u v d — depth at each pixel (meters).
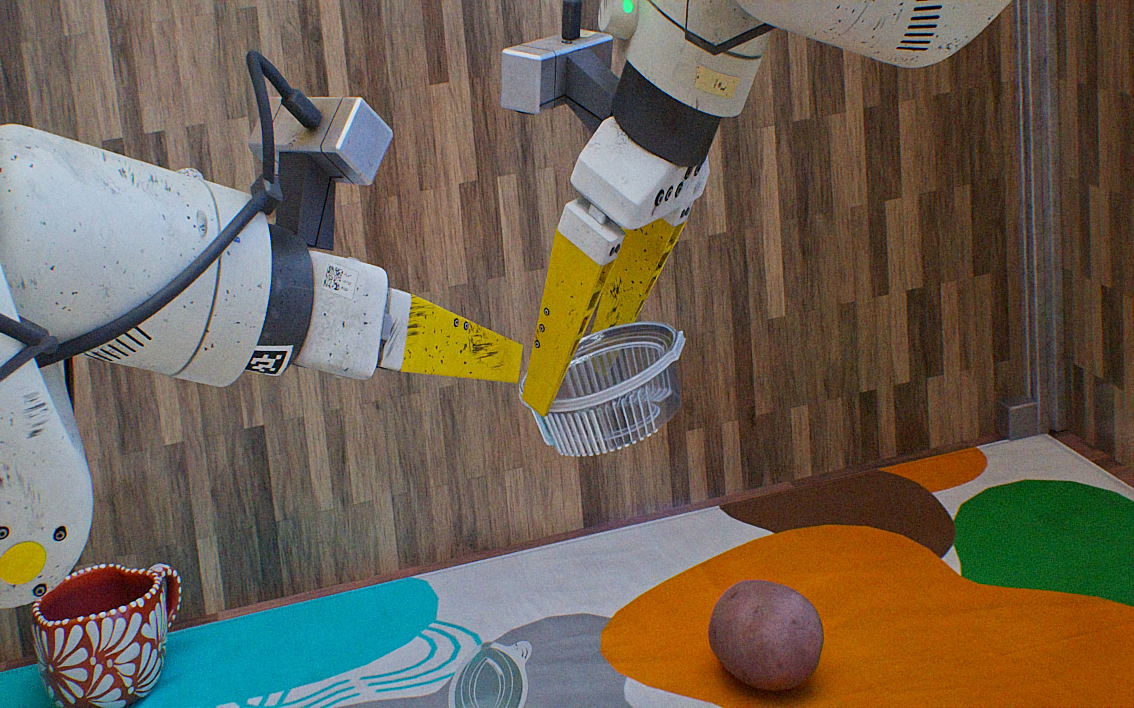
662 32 0.884
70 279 0.745
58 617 1.404
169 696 1.373
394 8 1.462
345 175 0.836
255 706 1.337
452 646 1.389
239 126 1.449
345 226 1.484
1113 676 1.209
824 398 1.618
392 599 1.489
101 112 1.421
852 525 1.506
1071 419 1.639
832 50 1.561
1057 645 1.261
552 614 1.419
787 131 1.564
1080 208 1.575
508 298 1.529
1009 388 1.662
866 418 1.632
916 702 1.211
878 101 1.579
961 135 1.605
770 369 1.600
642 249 0.996
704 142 0.917
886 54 0.840
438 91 1.483
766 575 1.435
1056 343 1.632
